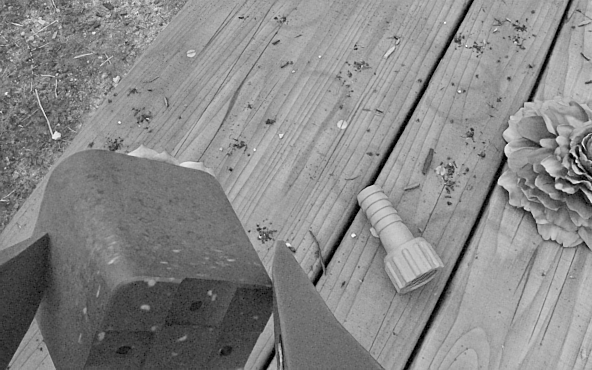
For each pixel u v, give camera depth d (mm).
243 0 449
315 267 350
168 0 1501
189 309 111
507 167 372
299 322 85
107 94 1376
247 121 398
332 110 398
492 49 415
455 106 394
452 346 323
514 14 429
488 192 393
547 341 320
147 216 118
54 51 1448
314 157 383
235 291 112
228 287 112
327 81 409
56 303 117
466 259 347
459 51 415
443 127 388
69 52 1443
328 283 345
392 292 340
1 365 107
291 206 368
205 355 117
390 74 409
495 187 370
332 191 371
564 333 321
